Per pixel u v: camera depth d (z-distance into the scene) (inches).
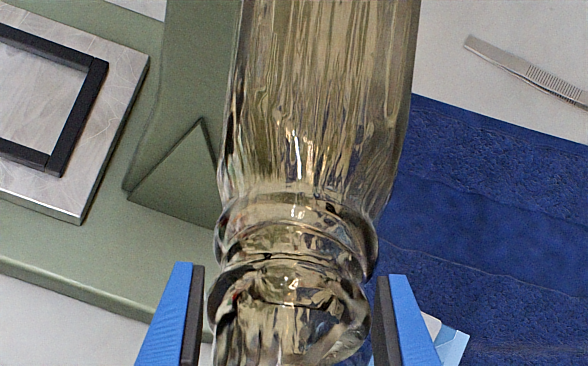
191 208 23.20
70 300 23.46
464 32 27.58
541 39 27.96
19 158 22.82
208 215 23.26
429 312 24.75
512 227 25.85
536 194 26.27
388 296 8.07
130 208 23.61
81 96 23.53
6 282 23.33
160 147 21.81
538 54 27.79
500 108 27.06
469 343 24.62
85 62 23.81
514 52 27.67
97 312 23.49
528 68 27.41
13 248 22.84
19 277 23.20
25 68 23.76
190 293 7.86
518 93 27.30
